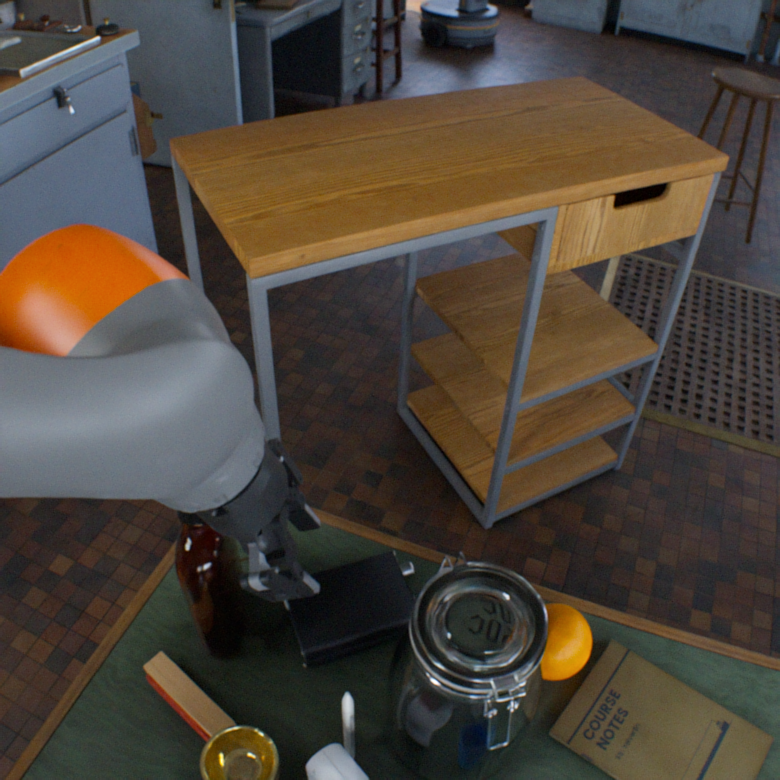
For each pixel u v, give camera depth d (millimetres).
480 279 1922
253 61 3073
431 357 2014
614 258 2923
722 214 3304
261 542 548
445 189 1218
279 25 3040
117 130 2014
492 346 1712
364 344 2447
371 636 701
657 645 733
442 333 2508
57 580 1703
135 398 345
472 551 1839
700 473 2061
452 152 1334
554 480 1944
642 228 1420
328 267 1109
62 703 655
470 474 1951
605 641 737
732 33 5292
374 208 1157
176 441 369
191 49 2939
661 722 661
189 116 3169
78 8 3118
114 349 362
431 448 2070
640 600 1736
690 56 5401
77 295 373
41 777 595
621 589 1760
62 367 325
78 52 1755
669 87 4715
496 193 1216
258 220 1117
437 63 4756
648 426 2203
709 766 624
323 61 3759
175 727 648
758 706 676
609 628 749
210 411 381
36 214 1814
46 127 1753
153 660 669
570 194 1264
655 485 2023
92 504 1891
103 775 604
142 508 1892
